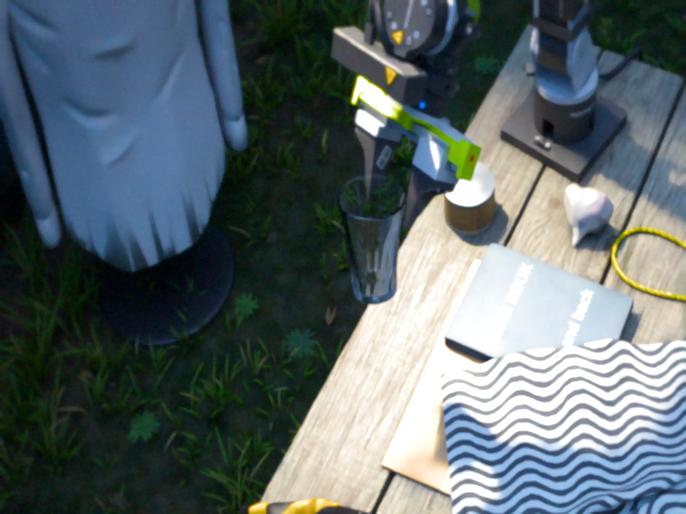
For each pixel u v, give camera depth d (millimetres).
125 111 2128
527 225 1547
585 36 1513
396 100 1125
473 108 2841
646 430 1353
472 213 1515
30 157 2125
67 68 2008
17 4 1913
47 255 2634
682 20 3014
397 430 1364
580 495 1306
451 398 1385
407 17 1128
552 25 1484
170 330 2441
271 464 2280
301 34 3033
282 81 2934
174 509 2230
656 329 1439
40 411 2342
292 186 2714
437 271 1507
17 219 2710
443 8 1140
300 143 2798
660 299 1466
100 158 2154
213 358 2434
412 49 1130
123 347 2416
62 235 2669
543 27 1495
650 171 1600
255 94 2906
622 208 1558
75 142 2138
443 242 1535
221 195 2710
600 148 1605
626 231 1525
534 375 1381
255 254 2596
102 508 2237
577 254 1514
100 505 2241
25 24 1942
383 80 1133
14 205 2723
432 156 1190
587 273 1495
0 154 2527
